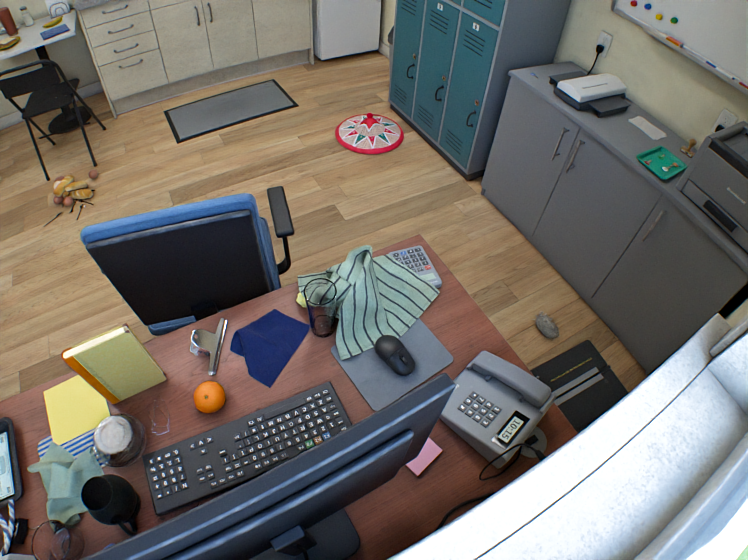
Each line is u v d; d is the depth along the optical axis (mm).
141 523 736
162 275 1050
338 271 1008
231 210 976
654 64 1604
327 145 2707
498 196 2307
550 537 422
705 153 1230
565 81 1666
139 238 918
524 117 1908
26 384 1622
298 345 1004
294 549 611
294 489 445
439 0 2065
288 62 3360
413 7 2278
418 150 2711
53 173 2506
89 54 2895
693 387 536
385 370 971
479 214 2371
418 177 2543
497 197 2318
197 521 385
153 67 2773
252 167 2550
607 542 415
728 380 526
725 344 538
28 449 795
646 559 372
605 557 404
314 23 3229
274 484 414
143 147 2669
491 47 1899
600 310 1954
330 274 1072
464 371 958
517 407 863
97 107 3011
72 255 2084
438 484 822
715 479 431
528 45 1938
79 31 2725
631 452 482
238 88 3146
